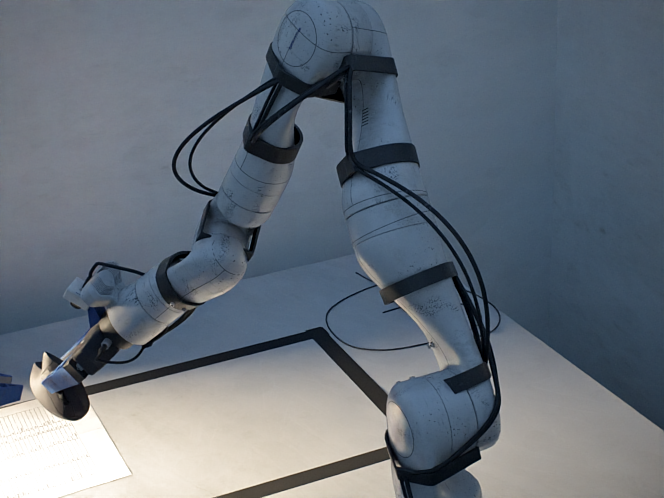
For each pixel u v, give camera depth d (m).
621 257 2.431
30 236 2.149
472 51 2.411
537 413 1.713
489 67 2.443
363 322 2.032
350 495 1.544
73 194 2.155
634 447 1.611
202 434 1.709
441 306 1.112
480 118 2.480
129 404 1.803
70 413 1.464
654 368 2.398
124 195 2.200
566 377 1.809
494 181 2.557
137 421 1.754
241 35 2.182
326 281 2.204
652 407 2.433
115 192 2.190
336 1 1.149
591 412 1.706
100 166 2.158
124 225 2.222
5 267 2.150
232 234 1.321
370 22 1.161
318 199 2.384
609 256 2.474
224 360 1.925
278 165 1.232
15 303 2.185
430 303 1.114
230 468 1.620
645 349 2.416
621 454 1.597
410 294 1.118
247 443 1.680
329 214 2.408
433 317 1.119
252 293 2.171
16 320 2.198
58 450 1.685
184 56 2.149
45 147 2.100
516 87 2.491
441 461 1.088
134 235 2.238
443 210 2.527
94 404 1.809
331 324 2.031
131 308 1.366
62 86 2.072
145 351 1.971
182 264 1.313
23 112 2.059
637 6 2.201
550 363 1.855
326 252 2.439
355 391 1.806
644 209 2.319
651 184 2.279
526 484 1.544
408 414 1.074
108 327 1.394
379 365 1.881
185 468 1.626
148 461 1.647
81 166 2.142
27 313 2.202
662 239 2.282
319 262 2.292
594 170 2.460
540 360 1.866
